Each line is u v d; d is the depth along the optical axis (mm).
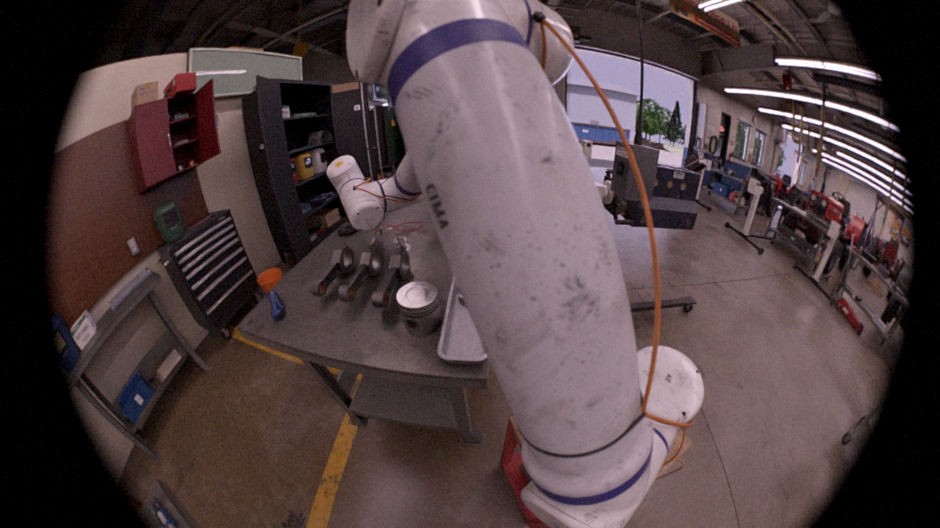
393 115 5831
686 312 1498
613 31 4646
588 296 132
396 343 482
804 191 5221
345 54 5407
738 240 2563
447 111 128
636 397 154
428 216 1118
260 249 2061
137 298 426
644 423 175
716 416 729
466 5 118
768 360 844
